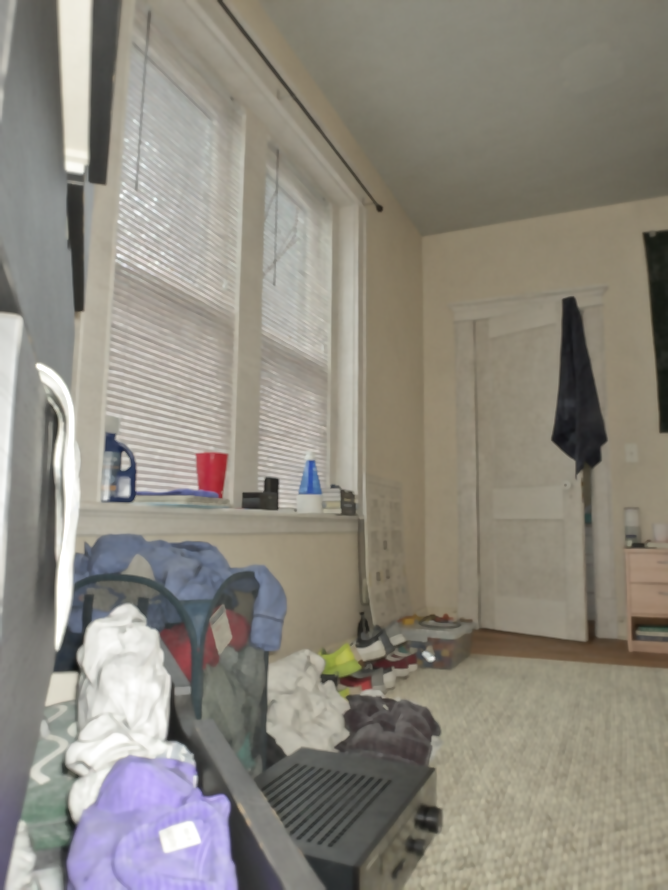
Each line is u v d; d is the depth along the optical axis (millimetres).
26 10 223
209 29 2142
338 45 2709
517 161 3579
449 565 4188
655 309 3830
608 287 3990
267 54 2419
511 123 3233
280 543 2452
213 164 2498
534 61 2781
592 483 3890
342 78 2919
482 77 2895
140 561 1333
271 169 2917
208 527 1999
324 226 3225
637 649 3322
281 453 2708
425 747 1568
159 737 530
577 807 1447
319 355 3122
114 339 1818
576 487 3678
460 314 4347
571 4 2454
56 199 430
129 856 273
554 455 3813
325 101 3050
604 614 3742
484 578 4071
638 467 3794
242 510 2125
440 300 4440
